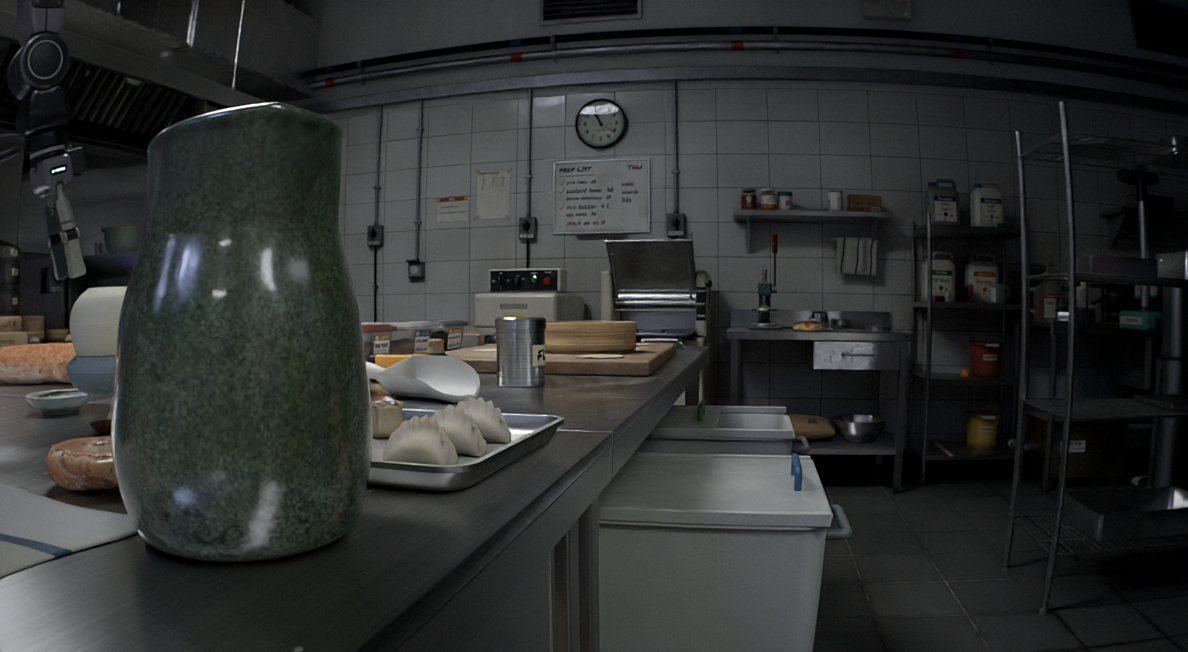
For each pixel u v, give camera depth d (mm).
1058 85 3721
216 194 283
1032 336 3928
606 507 946
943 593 2205
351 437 336
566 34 4310
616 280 3832
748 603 929
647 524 938
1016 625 1888
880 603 2174
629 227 4320
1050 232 3859
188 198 282
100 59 2326
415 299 4609
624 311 4148
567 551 645
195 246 283
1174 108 3556
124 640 213
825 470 4133
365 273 4663
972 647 1790
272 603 266
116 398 292
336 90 4622
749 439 1542
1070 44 3719
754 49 4068
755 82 4128
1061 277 2150
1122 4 3604
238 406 287
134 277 292
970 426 3837
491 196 4468
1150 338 3226
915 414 4098
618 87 4278
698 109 4202
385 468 451
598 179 4333
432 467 443
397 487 462
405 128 4545
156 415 279
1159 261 1947
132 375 282
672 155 4252
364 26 4554
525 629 487
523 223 4389
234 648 222
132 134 3503
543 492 468
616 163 4306
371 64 4511
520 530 419
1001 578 2277
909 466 4089
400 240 4601
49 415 702
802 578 914
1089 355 3860
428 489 457
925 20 3898
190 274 281
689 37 4176
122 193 3611
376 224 4596
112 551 300
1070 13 3695
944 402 4060
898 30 3897
